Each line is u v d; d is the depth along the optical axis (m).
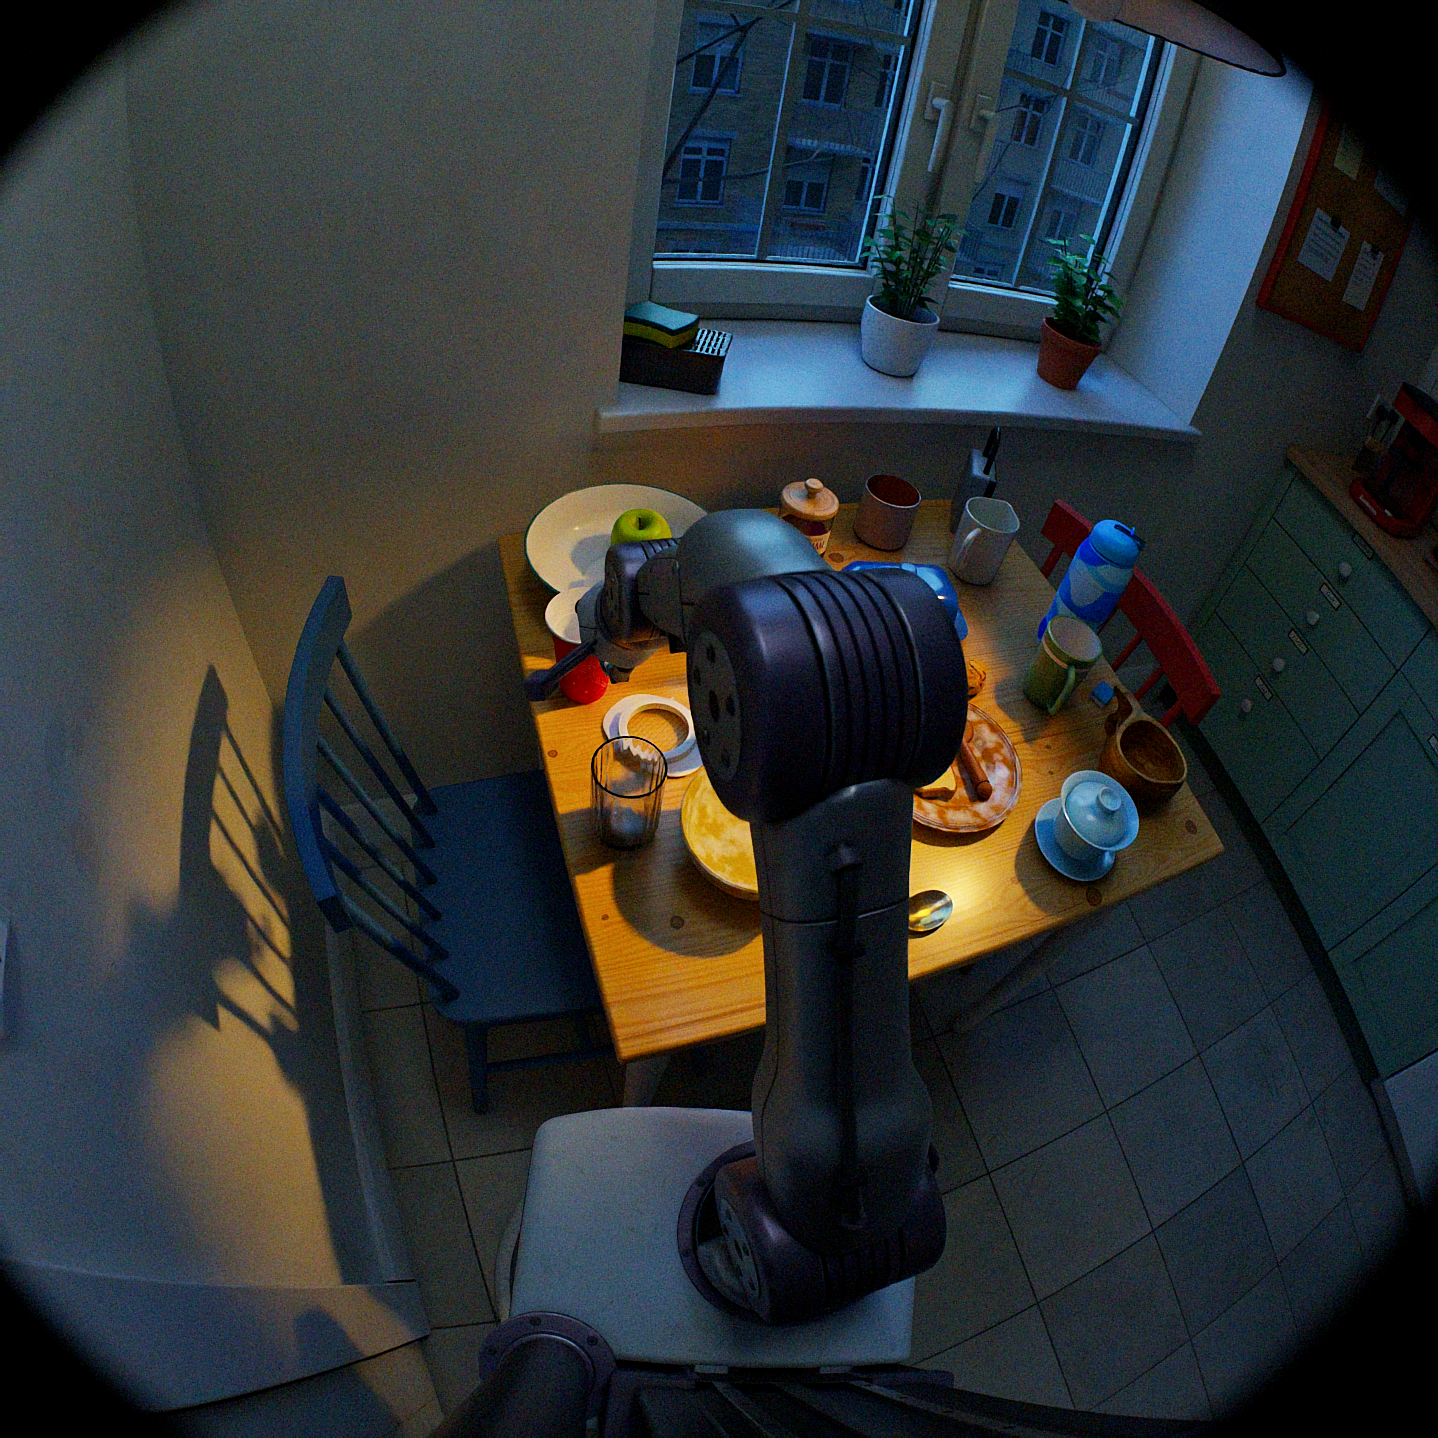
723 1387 0.329
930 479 1.206
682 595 0.355
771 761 0.258
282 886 1.039
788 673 0.255
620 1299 0.413
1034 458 1.225
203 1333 0.343
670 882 0.736
